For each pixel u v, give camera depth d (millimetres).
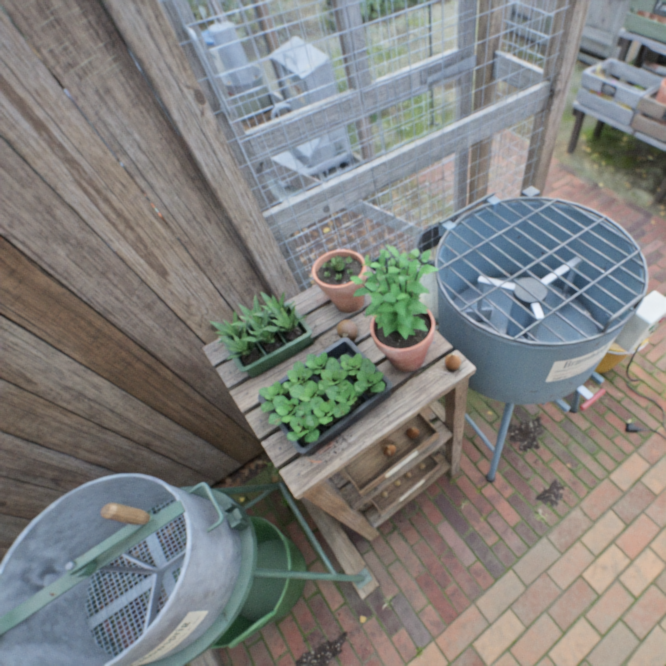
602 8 3019
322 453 779
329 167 2507
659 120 2207
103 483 814
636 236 2273
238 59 2418
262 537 1460
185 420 1229
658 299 1086
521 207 1129
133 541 731
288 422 768
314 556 1475
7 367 802
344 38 1079
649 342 1906
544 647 1309
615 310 1119
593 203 2432
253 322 829
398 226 1695
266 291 1079
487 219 1137
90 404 980
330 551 1481
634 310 890
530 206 1126
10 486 1000
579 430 1687
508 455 1642
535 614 1357
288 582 1183
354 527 1193
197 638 839
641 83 2322
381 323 727
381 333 781
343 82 3326
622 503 1530
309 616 1379
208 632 844
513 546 1467
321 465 767
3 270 690
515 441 1668
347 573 1405
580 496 1550
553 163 2658
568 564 1430
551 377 996
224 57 2400
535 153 1364
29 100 571
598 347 928
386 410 821
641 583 1393
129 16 545
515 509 1534
